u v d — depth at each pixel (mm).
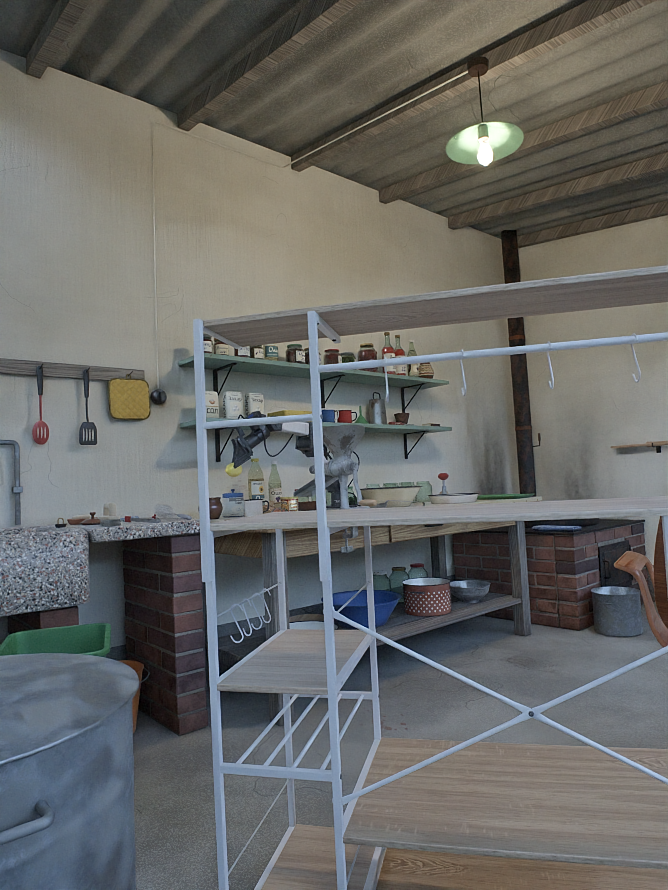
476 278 4587
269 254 3327
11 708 705
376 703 1399
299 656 1232
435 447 4104
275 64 2453
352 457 3601
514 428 4748
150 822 1636
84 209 2675
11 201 2477
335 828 1012
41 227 2548
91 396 2630
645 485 4088
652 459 4054
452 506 1327
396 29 2371
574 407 4486
